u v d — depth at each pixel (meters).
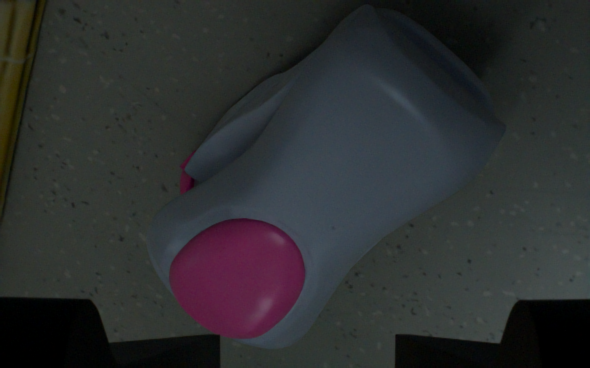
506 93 0.347
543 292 0.375
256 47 0.368
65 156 0.415
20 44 0.387
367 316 0.403
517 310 0.140
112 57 0.388
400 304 0.396
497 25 0.338
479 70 0.346
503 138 0.354
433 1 0.341
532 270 0.372
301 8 0.356
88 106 0.401
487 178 0.362
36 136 0.415
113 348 0.176
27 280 0.450
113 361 0.149
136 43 0.382
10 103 0.402
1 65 0.392
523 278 0.375
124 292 0.436
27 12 0.380
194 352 0.189
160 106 0.391
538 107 0.345
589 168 0.349
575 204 0.356
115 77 0.391
